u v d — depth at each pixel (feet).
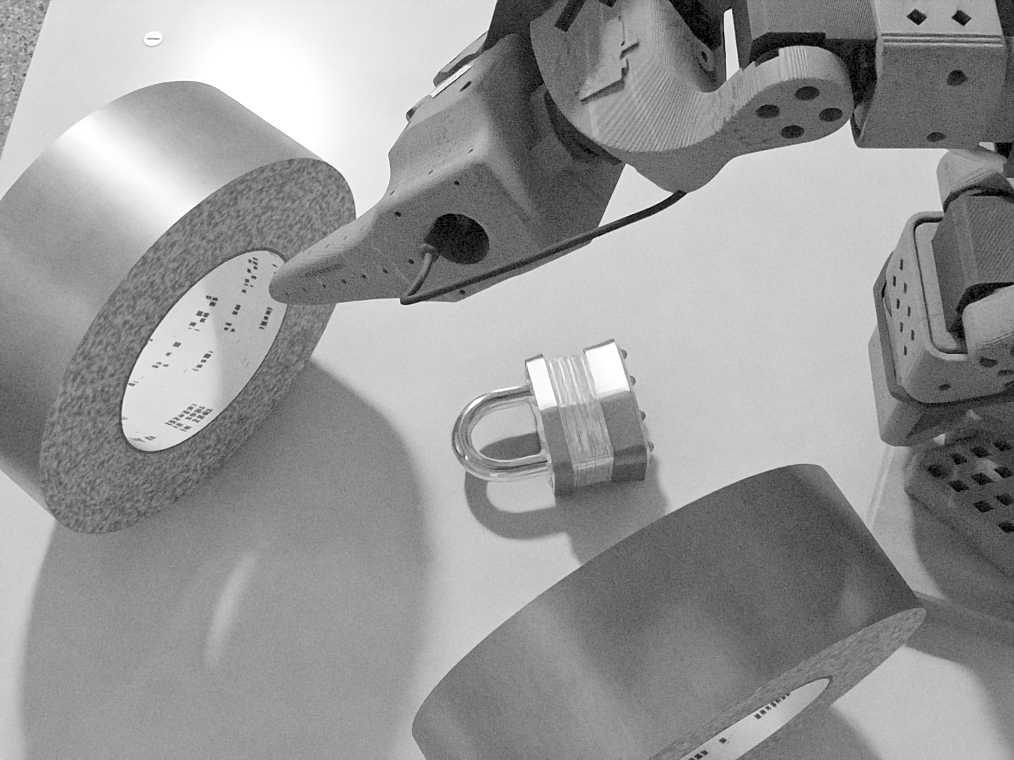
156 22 2.097
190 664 1.678
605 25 1.134
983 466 1.661
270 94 2.035
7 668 1.674
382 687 1.666
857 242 1.924
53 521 1.756
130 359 1.458
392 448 1.798
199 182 1.410
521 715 1.235
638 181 1.967
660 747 1.175
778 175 1.970
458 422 1.747
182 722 1.647
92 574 1.726
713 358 1.849
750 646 1.196
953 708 1.647
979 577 1.656
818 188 1.961
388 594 1.716
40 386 1.384
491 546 1.741
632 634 1.209
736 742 1.513
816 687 1.441
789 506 1.289
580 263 1.911
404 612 1.706
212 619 1.702
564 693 1.216
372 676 1.672
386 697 1.661
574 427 1.713
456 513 1.760
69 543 1.744
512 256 1.159
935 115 1.050
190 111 1.487
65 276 1.373
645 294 1.890
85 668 1.675
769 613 1.213
